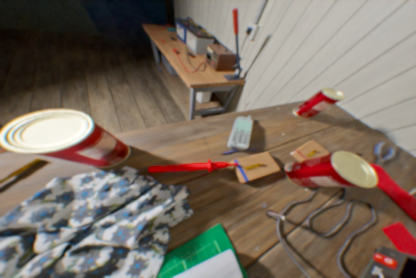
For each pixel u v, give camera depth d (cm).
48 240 14.5
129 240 13.9
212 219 19.9
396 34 40.3
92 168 20.9
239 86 113.7
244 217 21.0
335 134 40.9
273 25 69.8
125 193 17.9
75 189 18.6
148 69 186.0
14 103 111.2
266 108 42.0
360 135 43.6
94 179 19.9
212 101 143.3
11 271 11.9
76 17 191.9
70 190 18.4
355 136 42.6
